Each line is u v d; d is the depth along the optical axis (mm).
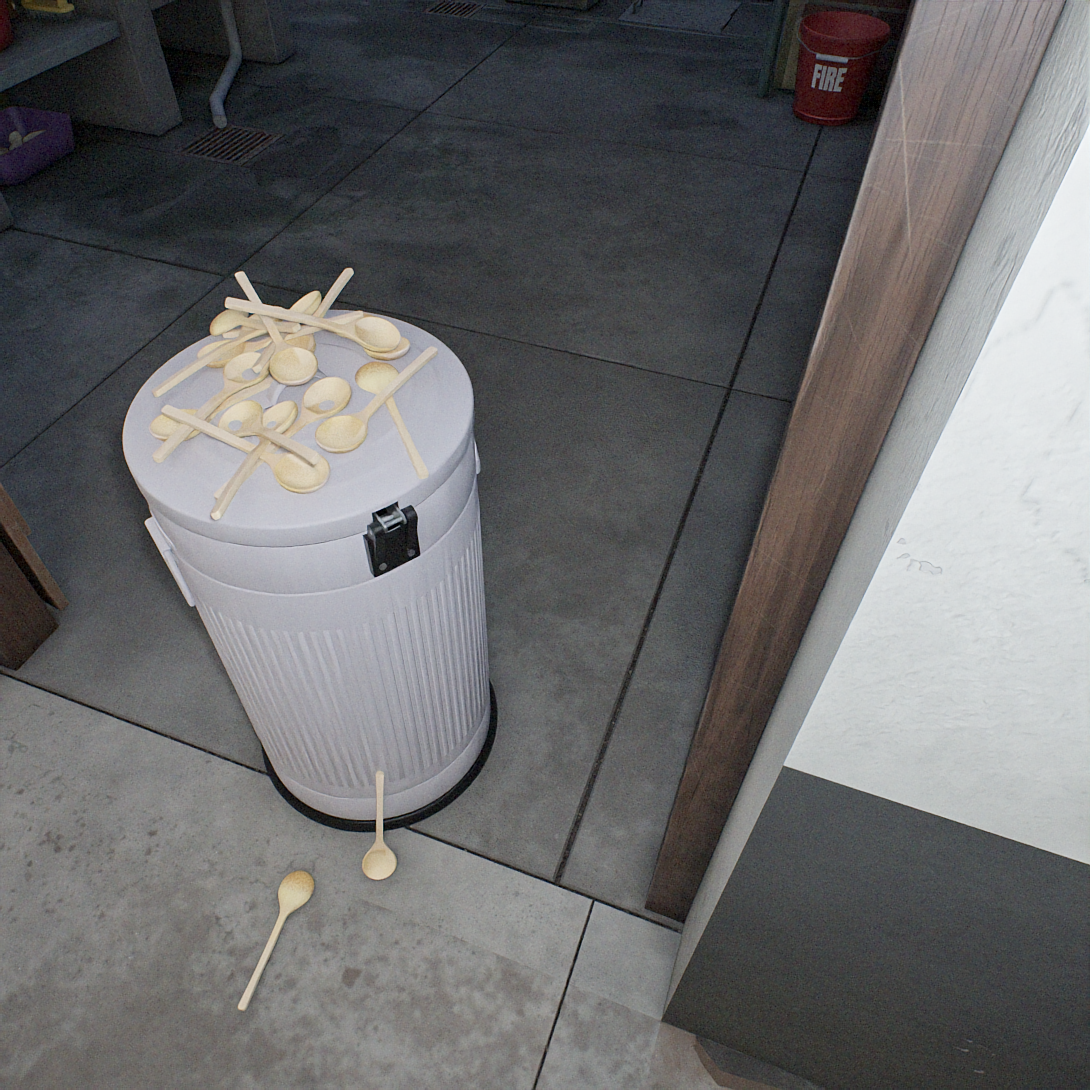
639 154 2457
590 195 2279
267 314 744
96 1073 895
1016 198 287
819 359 420
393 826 1074
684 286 1968
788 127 2596
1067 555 319
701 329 1848
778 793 511
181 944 983
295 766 995
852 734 444
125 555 1391
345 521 675
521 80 2850
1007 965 560
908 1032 702
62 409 1649
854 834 513
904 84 325
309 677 825
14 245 2080
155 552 1396
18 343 1799
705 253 2072
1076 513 305
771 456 1567
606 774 1131
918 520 332
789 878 584
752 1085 890
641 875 1040
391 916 1005
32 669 1239
